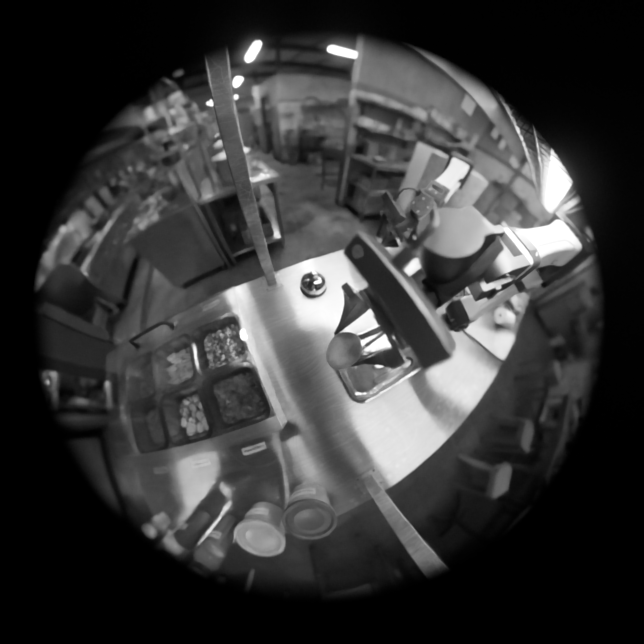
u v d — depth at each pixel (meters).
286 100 1.838
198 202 0.868
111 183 1.384
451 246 0.092
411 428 0.332
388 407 0.357
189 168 0.643
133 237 0.720
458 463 0.862
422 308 0.094
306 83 1.538
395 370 0.385
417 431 0.327
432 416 0.343
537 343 1.443
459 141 1.351
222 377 0.378
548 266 0.117
